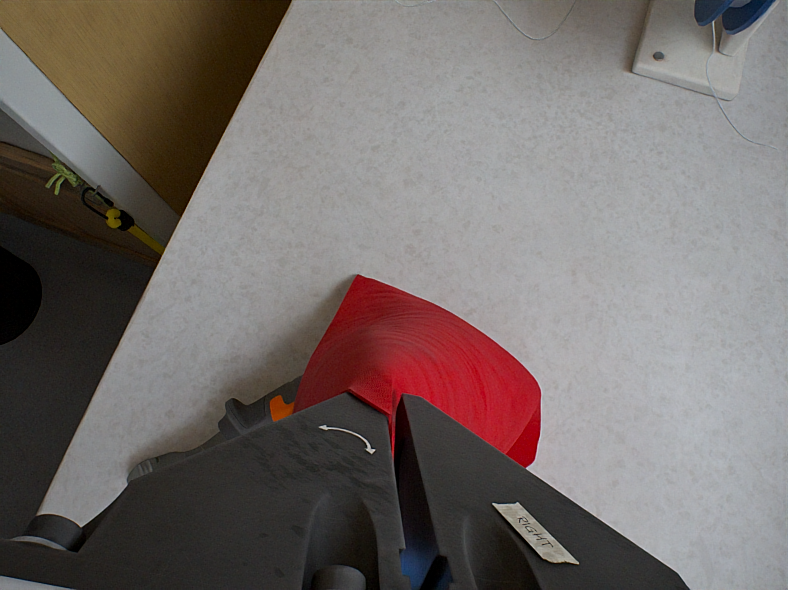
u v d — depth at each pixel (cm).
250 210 40.1
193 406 36.3
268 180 40.7
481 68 42.9
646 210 39.1
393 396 11.1
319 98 42.6
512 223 39.2
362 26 44.4
